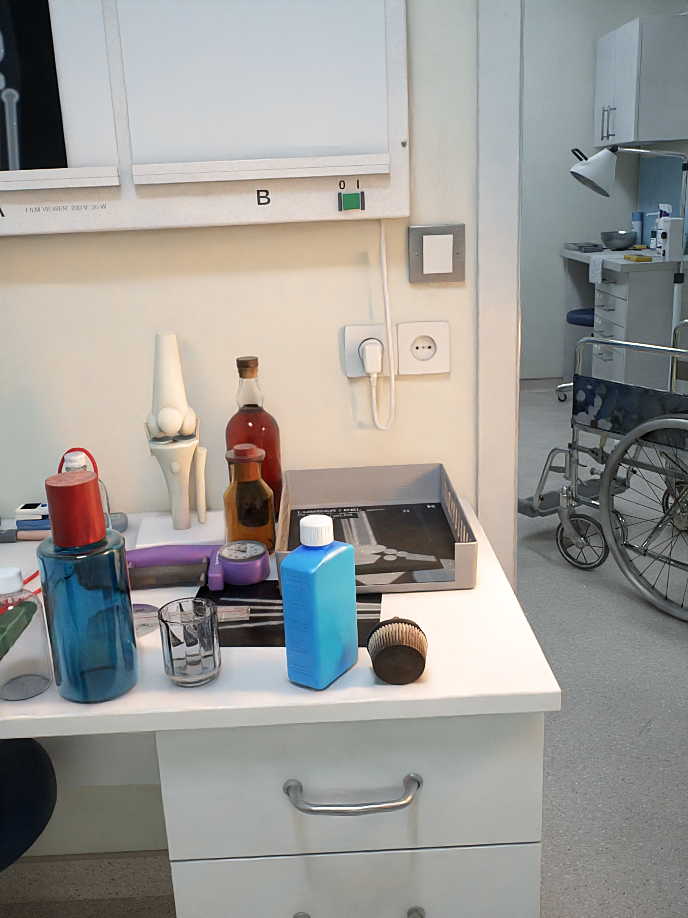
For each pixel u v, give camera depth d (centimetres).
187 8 121.4
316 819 97.2
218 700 92.1
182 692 93.8
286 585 90.7
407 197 129.3
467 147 133.1
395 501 146.1
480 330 139.7
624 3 491.4
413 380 143.0
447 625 105.5
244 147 126.6
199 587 118.7
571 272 527.4
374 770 95.6
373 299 139.2
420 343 141.2
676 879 166.0
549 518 345.0
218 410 143.7
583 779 194.7
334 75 124.2
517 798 97.0
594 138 504.9
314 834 97.8
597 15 492.8
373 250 137.1
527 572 298.5
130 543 134.9
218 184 128.2
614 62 465.5
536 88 502.8
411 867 99.3
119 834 166.2
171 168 125.9
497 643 100.9
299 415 144.2
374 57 123.6
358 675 95.6
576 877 167.6
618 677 233.7
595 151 513.0
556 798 189.2
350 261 137.5
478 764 95.7
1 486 146.6
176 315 139.3
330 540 91.1
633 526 333.4
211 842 97.8
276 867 98.9
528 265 530.5
